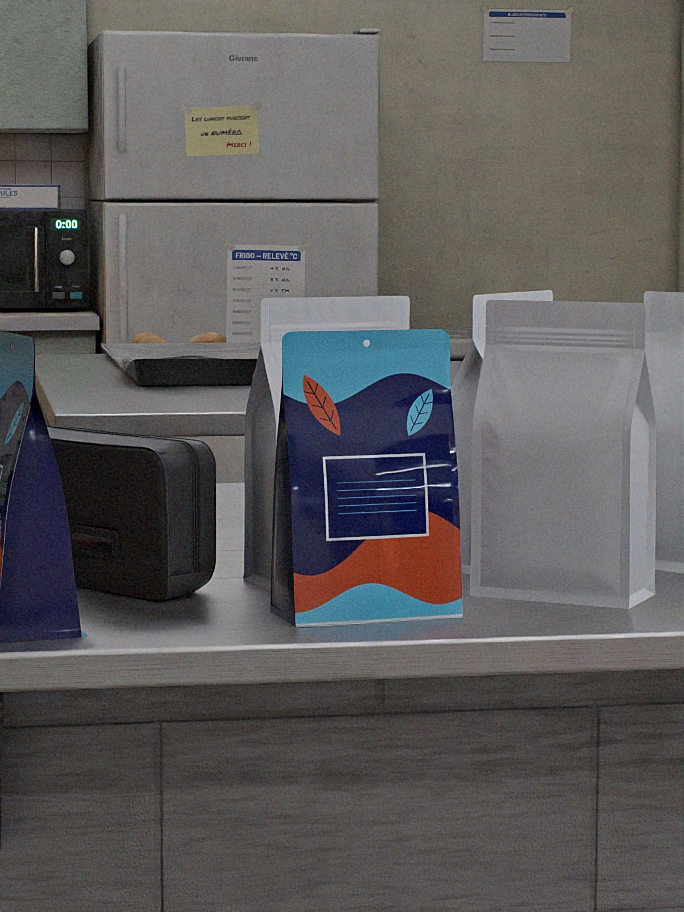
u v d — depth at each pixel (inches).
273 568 71.20
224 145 241.85
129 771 78.25
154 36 239.31
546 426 72.92
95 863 78.42
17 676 65.31
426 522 70.49
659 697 81.24
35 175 267.00
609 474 72.14
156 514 72.80
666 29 278.15
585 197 278.84
